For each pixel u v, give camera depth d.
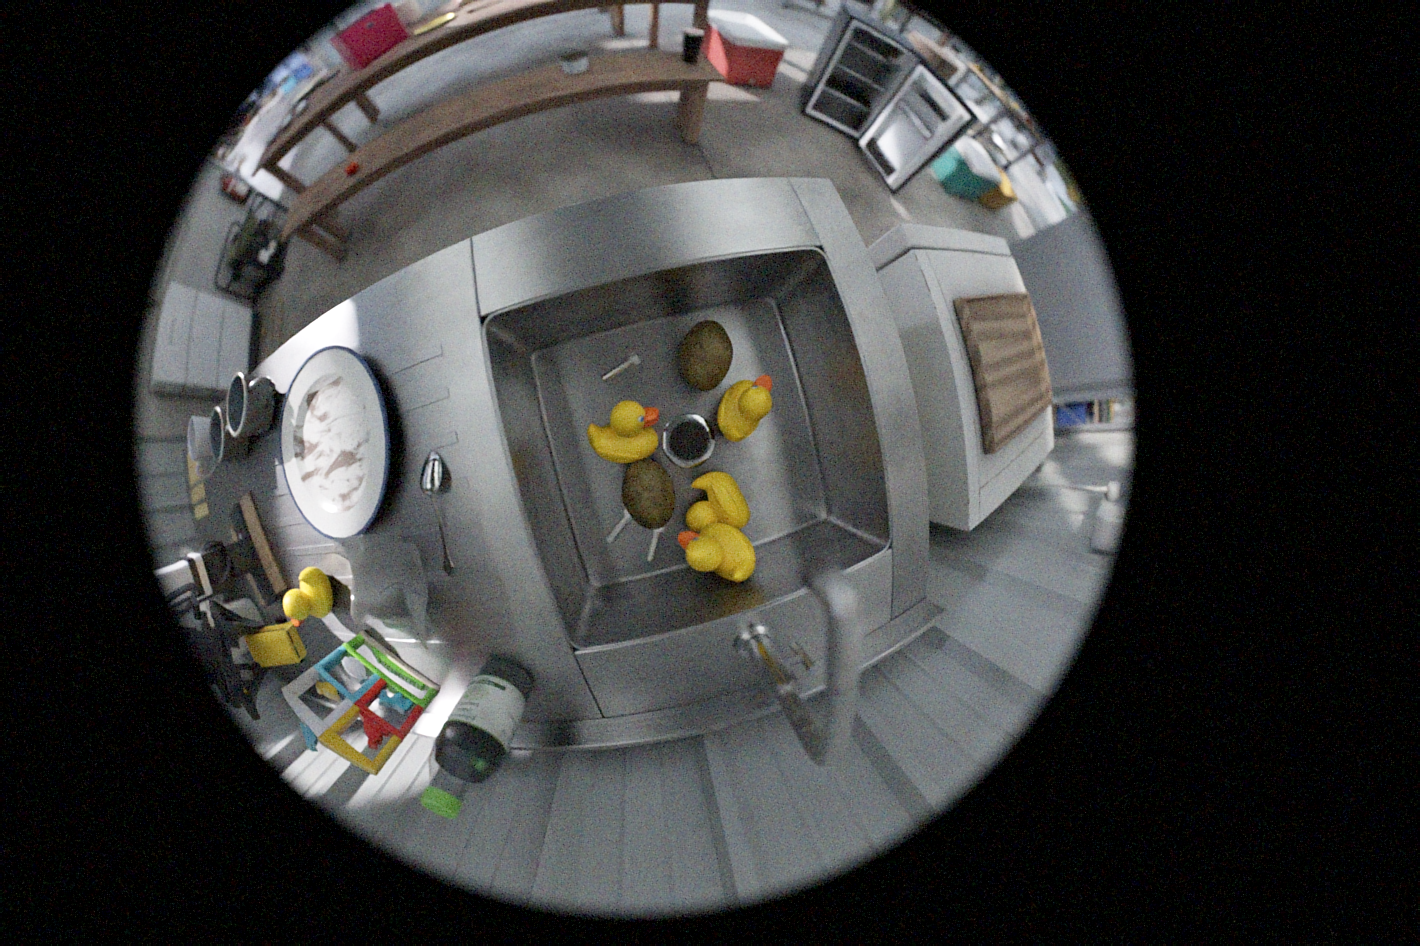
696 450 0.483
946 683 0.205
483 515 0.317
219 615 0.088
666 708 0.310
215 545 0.207
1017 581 0.247
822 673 0.283
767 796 0.181
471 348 0.322
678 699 0.310
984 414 0.365
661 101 1.270
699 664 0.312
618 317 0.444
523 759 0.299
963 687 0.177
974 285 0.387
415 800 0.167
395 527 0.317
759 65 1.092
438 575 0.314
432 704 0.308
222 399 0.975
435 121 0.805
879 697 0.257
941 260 0.388
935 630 0.295
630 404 0.406
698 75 0.808
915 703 0.209
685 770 0.258
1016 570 0.281
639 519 0.428
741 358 0.488
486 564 0.316
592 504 0.482
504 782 0.246
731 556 0.374
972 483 0.376
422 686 0.292
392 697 0.241
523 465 0.353
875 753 0.169
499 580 0.315
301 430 0.315
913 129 0.812
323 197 0.799
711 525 0.414
